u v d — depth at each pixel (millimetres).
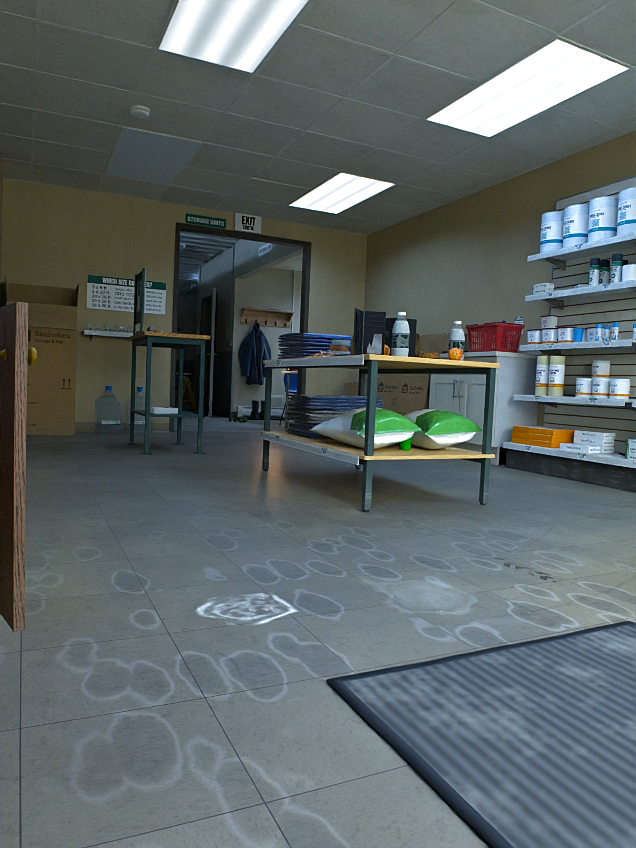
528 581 1866
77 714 1018
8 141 4872
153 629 1390
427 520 2696
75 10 3062
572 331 4345
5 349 1072
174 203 6493
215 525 2434
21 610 1057
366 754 945
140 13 3079
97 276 6233
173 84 3840
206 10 3032
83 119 4407
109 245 6268
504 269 5352
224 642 1339
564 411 4713
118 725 993
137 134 4656
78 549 2005
